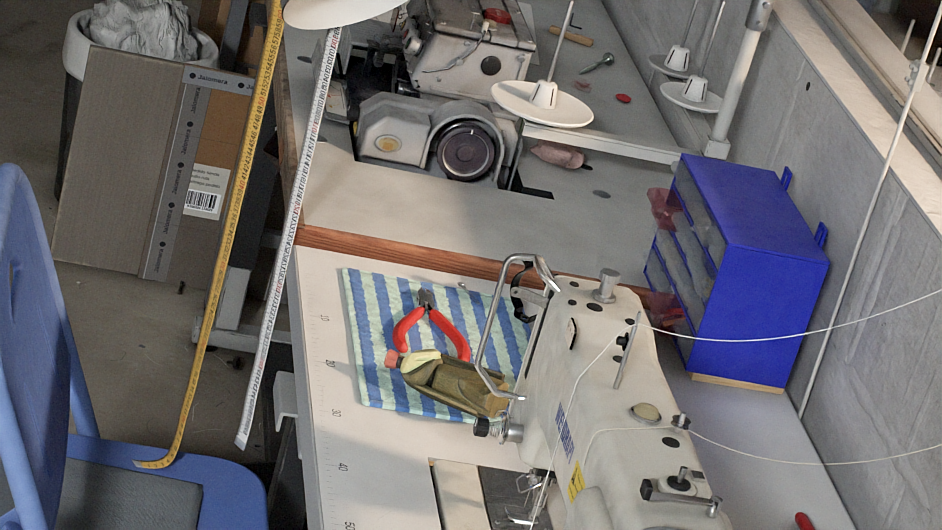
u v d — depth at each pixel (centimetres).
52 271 236.5
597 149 258.3
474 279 240.2
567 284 185.5
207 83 366.5
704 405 226.2
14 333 209.4
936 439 203.1
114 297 377.4
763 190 240.9
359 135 263.7
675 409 171.6
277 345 367.3
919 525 203.1
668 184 281.2
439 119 261.4
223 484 242.5
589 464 164.3
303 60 287.7
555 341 180.8
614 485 158.1
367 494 191.5
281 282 238.3
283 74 281.1
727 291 226.1
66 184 376.0
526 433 185.0
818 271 226.4
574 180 273.5
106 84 365.9
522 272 231.4
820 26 269.7
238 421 348.9
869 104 244.2
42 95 453.0
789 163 255.3
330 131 266.8
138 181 376.9
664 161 260.1
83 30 402.0
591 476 163.2
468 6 276.4
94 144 372.1
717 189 237.2
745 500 209.2
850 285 230.2
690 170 240.8
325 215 242.6
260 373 242.8
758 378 231.4
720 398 228.7
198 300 384.8
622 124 298.4
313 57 279.5
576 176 275.0
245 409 245.7
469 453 203.3
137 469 240.7
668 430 167.2
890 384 215.6
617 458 161.0
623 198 272.2
